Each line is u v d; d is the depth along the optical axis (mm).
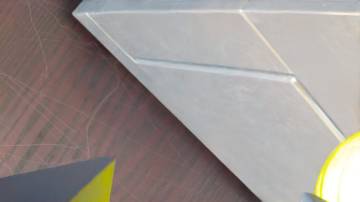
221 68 420
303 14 304
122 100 558
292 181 526
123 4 439
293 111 405
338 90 350
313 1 302
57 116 527
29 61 502
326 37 310
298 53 340
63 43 516
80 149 545
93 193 92
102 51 538
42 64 509
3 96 496
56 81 520
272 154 498
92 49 532
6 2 480
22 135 512
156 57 470
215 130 530
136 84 563
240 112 461
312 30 312
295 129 428
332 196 288
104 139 556
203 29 382
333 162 294
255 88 408
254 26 344
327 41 313
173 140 597
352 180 279
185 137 603
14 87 500
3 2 479
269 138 472
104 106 550
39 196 77
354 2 283
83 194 85
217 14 355
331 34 305
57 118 527
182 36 409
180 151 603
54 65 516
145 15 414
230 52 389
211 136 551
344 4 286
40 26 501
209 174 627
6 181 79
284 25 323
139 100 568
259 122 456
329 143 415
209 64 431
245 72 401
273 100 408
